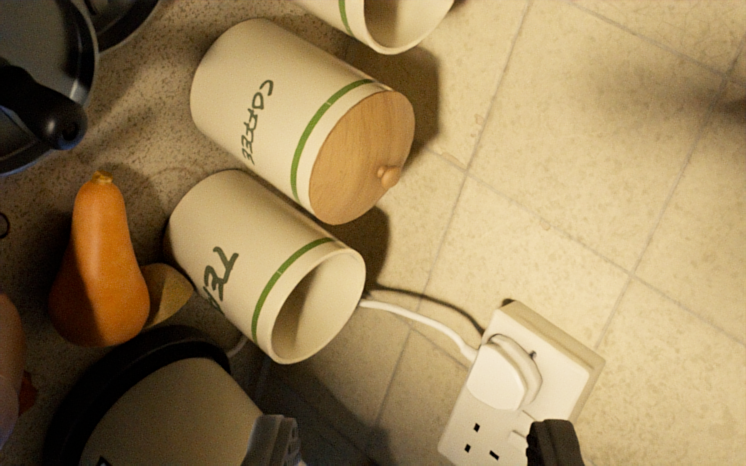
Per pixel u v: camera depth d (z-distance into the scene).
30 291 0.619
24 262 0.602
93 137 0.591
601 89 0.611
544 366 0.651
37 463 0.720
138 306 0.615
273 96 0.590
